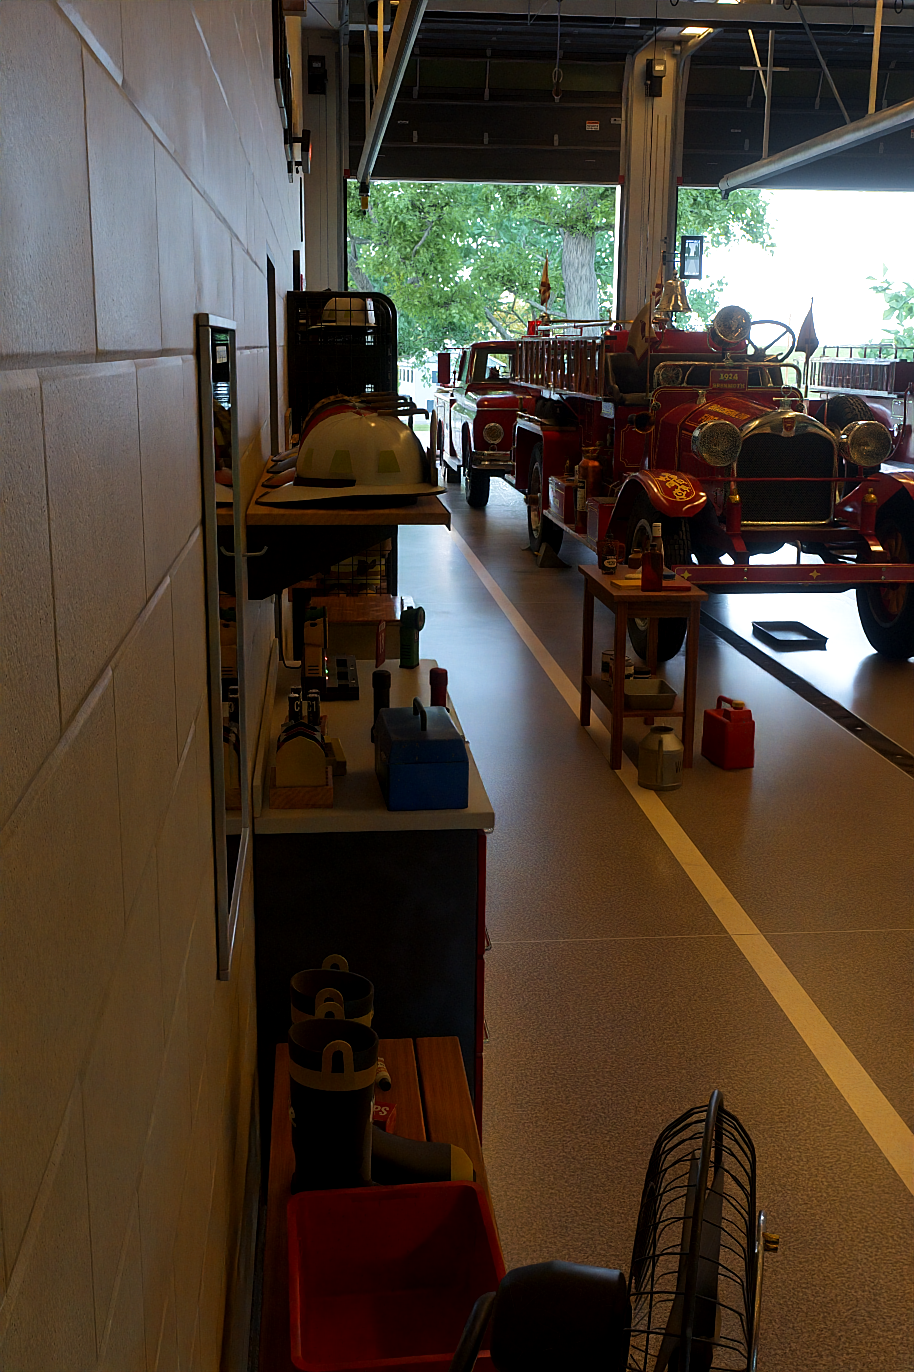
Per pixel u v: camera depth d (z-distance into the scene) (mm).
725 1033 3906
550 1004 4067
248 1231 2571
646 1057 3769
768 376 9602
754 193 41198
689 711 6299
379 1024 3028
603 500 9696
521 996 4115
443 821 2925
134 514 1106
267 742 3309
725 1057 3774
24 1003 679
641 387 10591
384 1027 3031
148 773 1176
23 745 682
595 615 9963
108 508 970
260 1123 3103
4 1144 633
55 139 792
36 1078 705
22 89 704
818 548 8950
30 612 703
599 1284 1219
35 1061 703
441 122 21461
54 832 759
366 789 3074
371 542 2801
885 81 21856
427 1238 2112
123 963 1014
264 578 2797
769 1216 3086
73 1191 800
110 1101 944
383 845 2935
